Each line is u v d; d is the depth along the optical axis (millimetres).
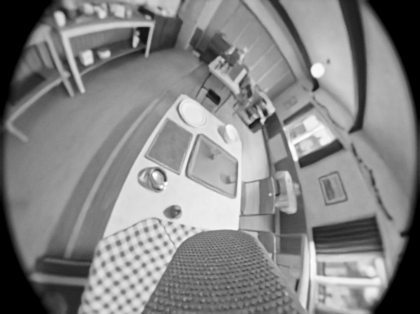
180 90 1876
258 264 57
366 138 868
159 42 1729
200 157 654
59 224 332
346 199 1044
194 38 2871
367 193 712
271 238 758
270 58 2881
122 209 317
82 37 470
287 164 2738
